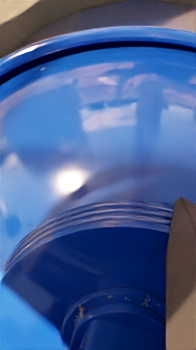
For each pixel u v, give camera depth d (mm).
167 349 79
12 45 205
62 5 199
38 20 202
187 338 77
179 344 78
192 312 81
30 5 200
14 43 205
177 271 92
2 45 206
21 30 203
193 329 78
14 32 204
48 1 199
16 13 201
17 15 202
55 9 200
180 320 82
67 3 199
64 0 199
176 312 84
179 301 85
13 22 203
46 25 202
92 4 199
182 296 86
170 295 89
